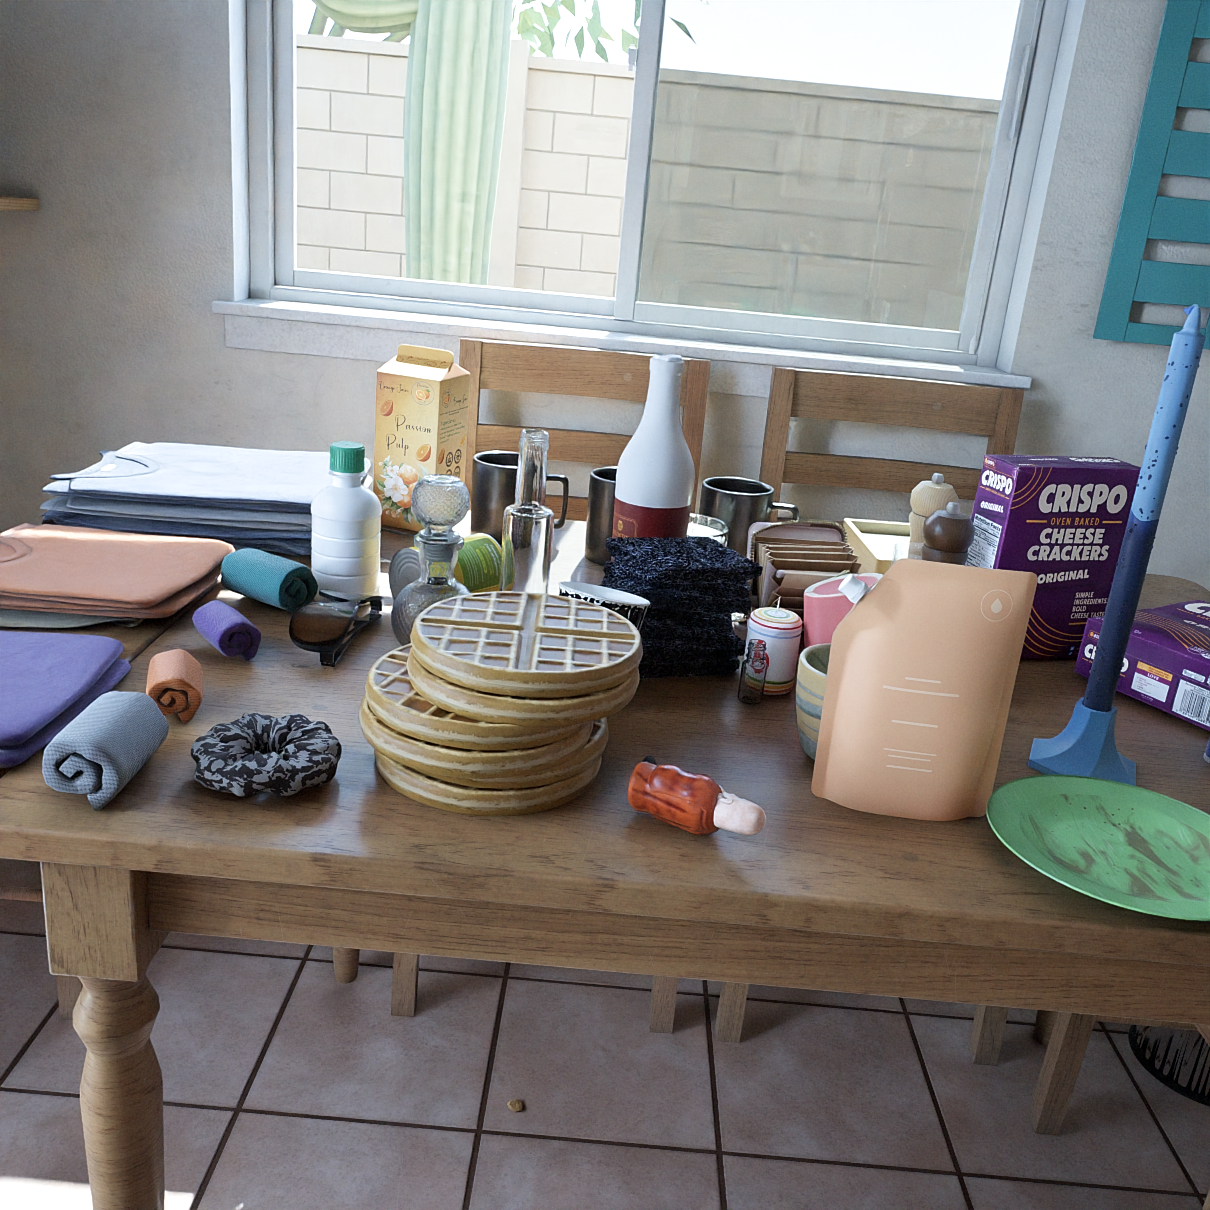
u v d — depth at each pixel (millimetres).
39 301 1902
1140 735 1060
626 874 762
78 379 1944
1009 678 845
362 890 760
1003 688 847
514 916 832
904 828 854
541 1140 1505
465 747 790
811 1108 1602
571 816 827
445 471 1471
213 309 1871
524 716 788
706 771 913
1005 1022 1694
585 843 794
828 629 1037
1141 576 913
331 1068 1593
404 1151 1467
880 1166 1517
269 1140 1465
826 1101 1618
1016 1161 1543
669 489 1155
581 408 1939
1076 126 1777
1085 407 1919
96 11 1757
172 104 1798
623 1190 1440
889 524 1562
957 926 757
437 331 1874
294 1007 1703
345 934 840
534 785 823
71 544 1191
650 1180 1458
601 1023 1730
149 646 1052
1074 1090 1684
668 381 1142
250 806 801
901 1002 1844
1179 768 998
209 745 819
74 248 1873
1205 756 1020
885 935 761
